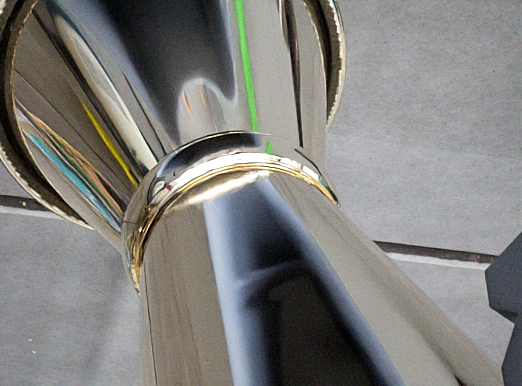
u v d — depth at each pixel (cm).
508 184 189.6
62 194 15.1
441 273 209.3
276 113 13.2
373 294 9.5
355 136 179.8
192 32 13.8
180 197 11.9
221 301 9.8
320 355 8.6
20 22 15.3
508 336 226.6
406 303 9.5
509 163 185.4
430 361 8.5
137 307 216.7
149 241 11.9
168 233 11.5
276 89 13.5
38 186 16.5
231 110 12.9
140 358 10.8
